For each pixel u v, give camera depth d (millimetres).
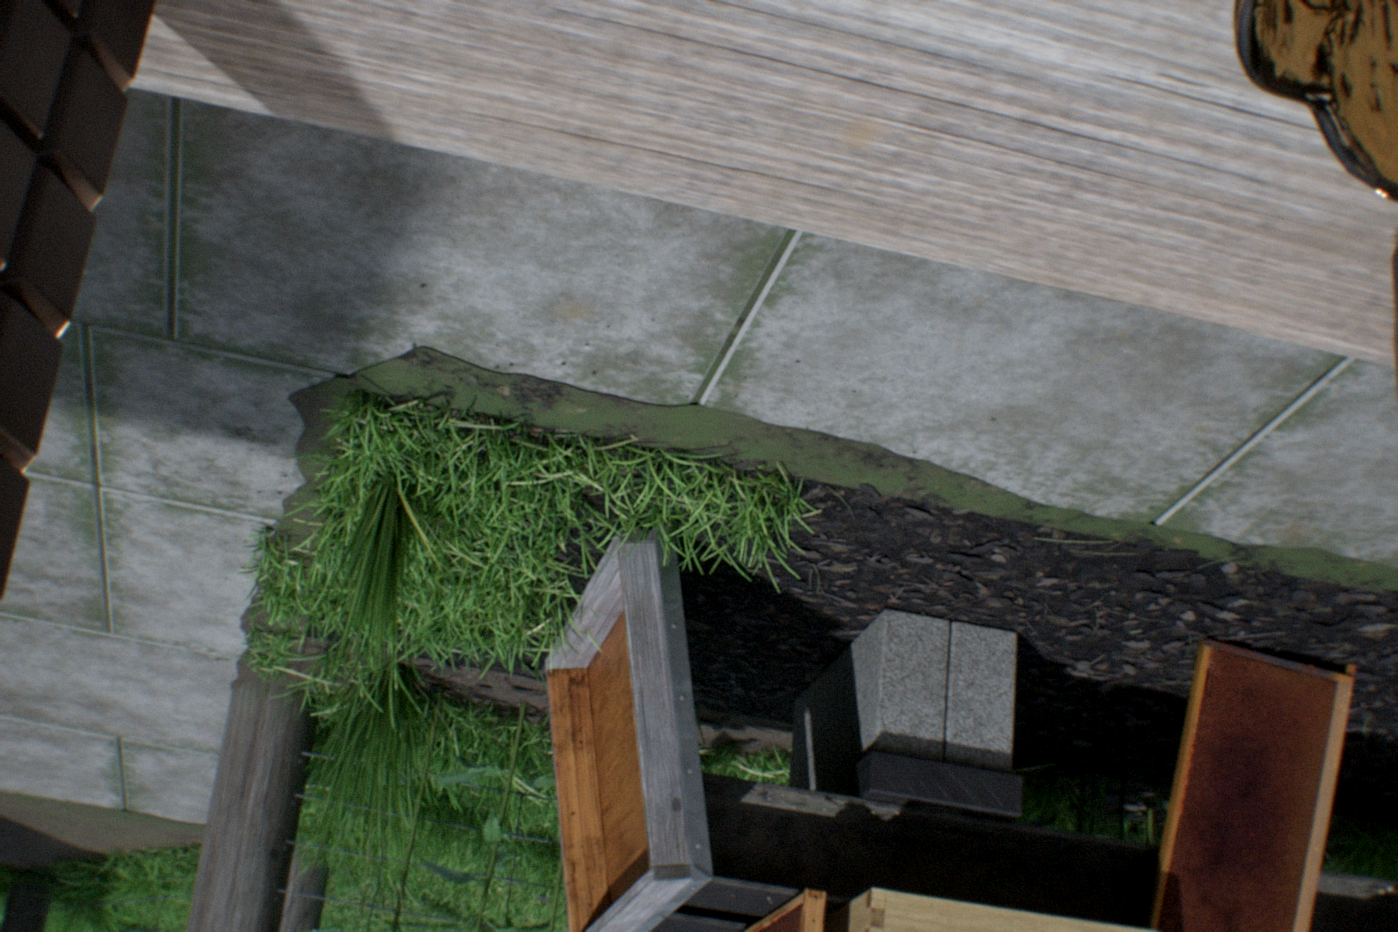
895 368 2155
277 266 2093
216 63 442
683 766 2473
